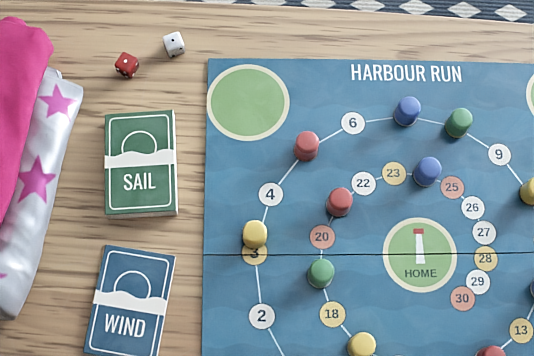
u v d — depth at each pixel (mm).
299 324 551
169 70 619
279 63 620
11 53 587
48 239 570
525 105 614
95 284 560
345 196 562
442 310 557
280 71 618
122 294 553
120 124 587
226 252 568
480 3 1146
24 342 544
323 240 572
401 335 550
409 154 597
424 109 610
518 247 574
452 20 642
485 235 577
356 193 585
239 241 571
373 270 566
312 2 1137
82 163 591
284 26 635
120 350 539
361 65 622
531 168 596
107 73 617
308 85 615
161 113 591
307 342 547
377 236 574
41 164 559
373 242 573
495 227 579
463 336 551
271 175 589
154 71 618
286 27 635
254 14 638
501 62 629
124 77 616
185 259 568
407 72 621
